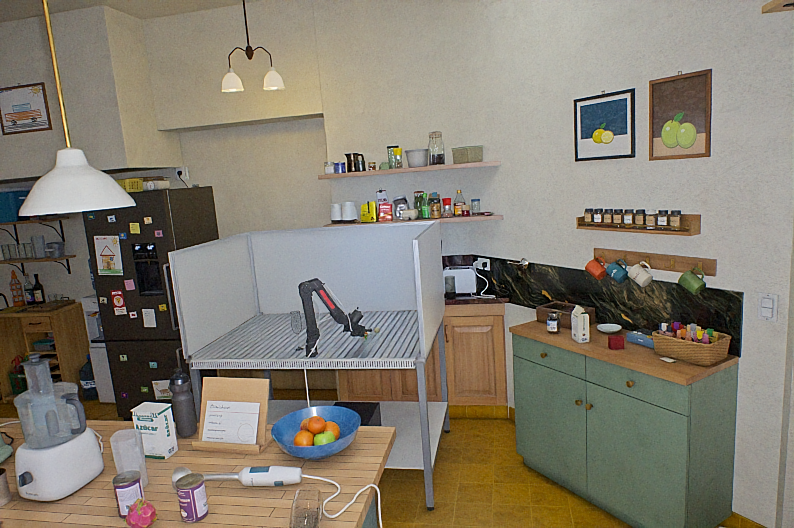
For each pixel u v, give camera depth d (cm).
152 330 410.3
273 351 304.6
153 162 421.2
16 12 372.7
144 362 417.1
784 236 219.7
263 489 162.3
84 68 384.2
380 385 405.1
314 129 433.7
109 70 380.8
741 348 241.2
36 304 508.9
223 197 459.6
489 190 372.1
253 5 394.6
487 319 379.2
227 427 190.1
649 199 269.6
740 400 245.5
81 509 158.6
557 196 320.7
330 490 159.2
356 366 281.1
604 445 266.8
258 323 370.2
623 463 258.3
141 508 141.8
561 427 290.7
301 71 397.0
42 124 398.0
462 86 377.5
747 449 246.0
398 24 377.9
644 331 275.5
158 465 181.2
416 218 387.0
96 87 385.1
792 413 224.4
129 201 145.4
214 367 297.7
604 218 287.2
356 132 397.7
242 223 460.8
